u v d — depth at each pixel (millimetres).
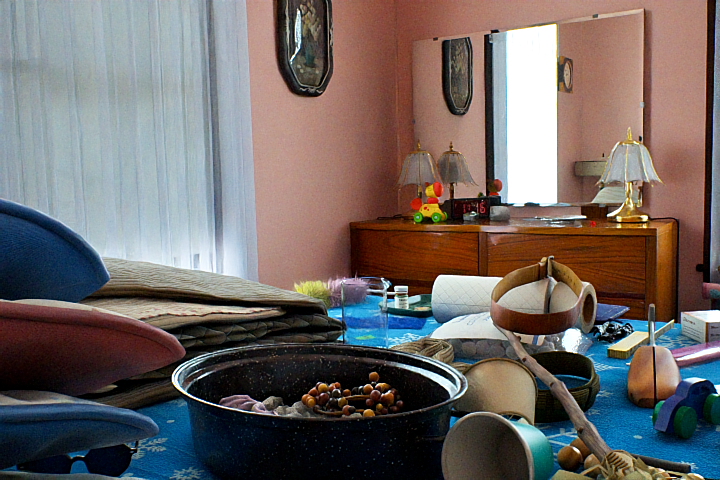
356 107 3168
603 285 2495
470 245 2771
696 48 2709
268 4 2650
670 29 2753
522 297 1632
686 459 910
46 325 542
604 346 1502
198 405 881
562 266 1640
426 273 2876
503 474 856
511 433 858
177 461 951
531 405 947
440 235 2826
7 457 525
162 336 619
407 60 3413
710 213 2717
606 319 1665
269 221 2692
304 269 2883
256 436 834
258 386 1121
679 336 1571
